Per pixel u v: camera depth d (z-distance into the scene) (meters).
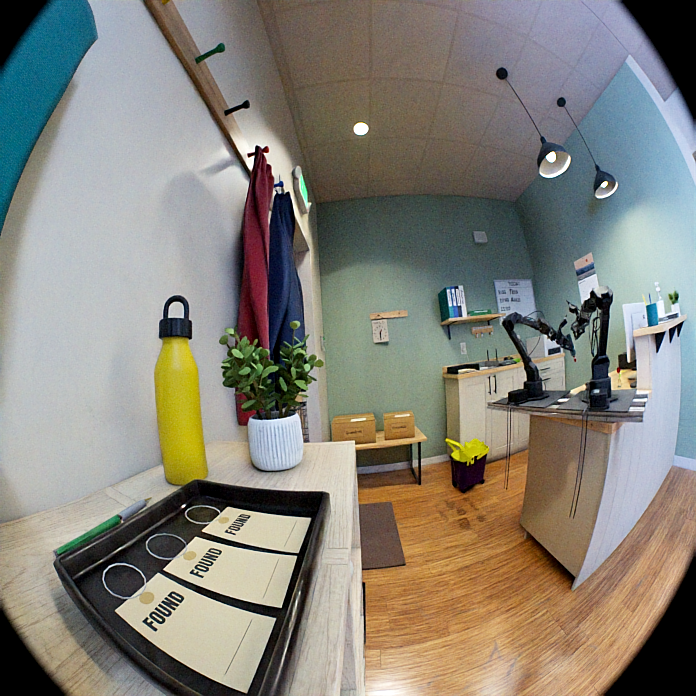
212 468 0.311
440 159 2.027
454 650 0.415
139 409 0.284
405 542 1.234
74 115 0.096
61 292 0.147
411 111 1.498
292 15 0.716
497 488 1.496
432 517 1.430
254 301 0.594
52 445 0.113
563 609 0.277
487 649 0.346
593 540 0.340
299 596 0.085
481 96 1.183
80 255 0.175
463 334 2.458
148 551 0.106
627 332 0.584
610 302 0.443
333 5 0.674
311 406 1.994
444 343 2.475
